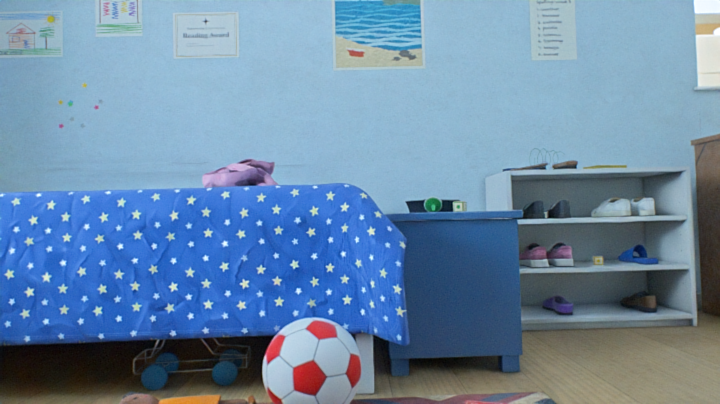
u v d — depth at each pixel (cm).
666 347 169.7
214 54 234.1
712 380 135.3
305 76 234.6
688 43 238.2
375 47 235.5
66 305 129.2
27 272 130.1
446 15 236.7
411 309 146.6
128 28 233.8
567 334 192.1
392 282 123.4
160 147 232.4
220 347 186.5
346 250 131.3
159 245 131.6
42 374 158.0
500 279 147.3
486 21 236.9
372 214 130.5
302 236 132.3
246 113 233.6
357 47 235.3
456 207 163.7
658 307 216.7
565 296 229.8
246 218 132.6
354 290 130.1
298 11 235.5
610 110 236.5
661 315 199.9
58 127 231.9
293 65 234.7
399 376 146.1
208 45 234.2
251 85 234.0
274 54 234.7
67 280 130.1
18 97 232.0
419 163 234.2
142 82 233.2
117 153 232.0
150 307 129.5
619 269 200.8
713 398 122.3
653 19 238.3
